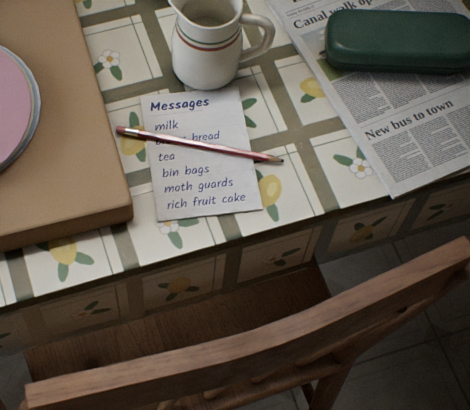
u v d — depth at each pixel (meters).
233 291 1.102
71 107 0.829
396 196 0.826
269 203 0.826
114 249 0.801
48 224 0.774
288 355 0.673
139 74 0.890
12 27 0.870
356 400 1.503
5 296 0.778
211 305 1.092
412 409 1.498
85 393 0.611
